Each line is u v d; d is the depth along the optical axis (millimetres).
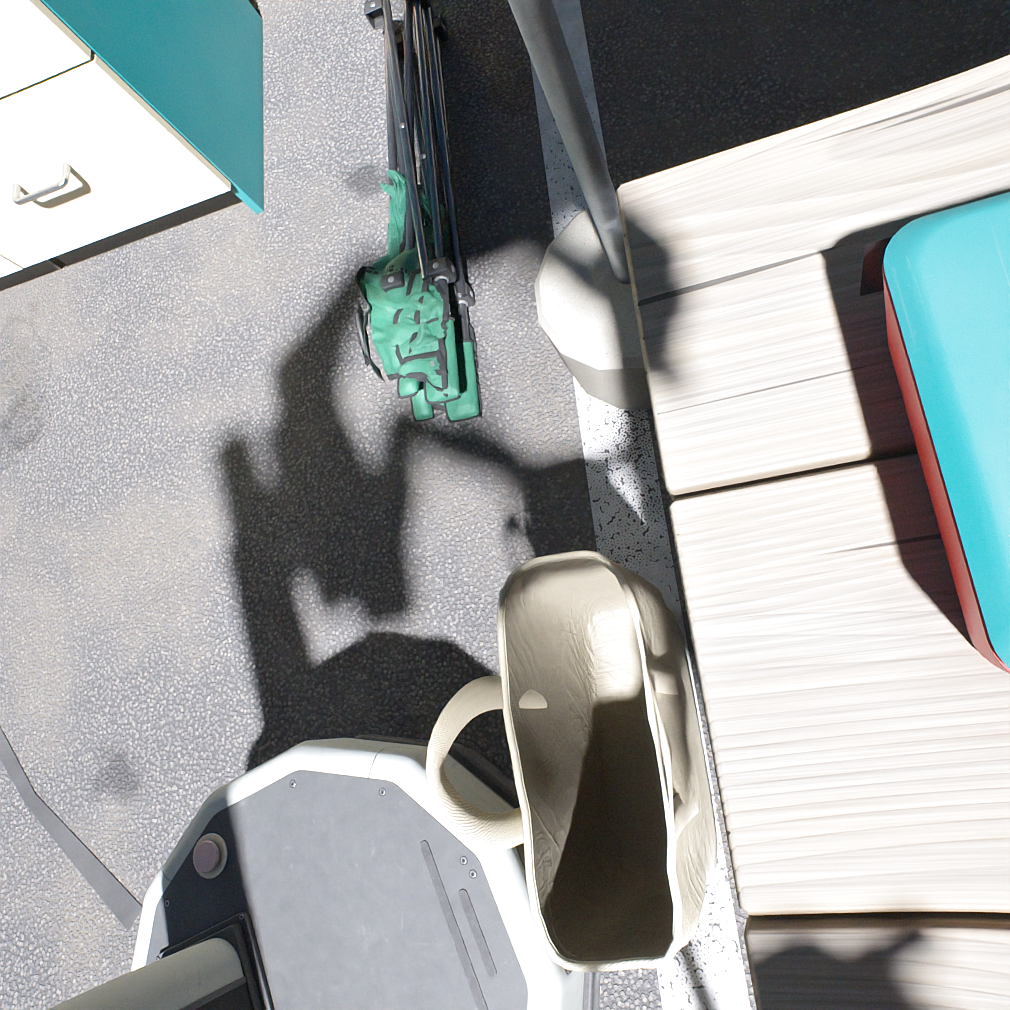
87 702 1295
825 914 264
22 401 1545
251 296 1402
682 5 1235
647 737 964
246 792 871
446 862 773
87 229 1415
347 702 1128
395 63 1266
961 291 228
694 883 735
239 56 1468
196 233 1494
